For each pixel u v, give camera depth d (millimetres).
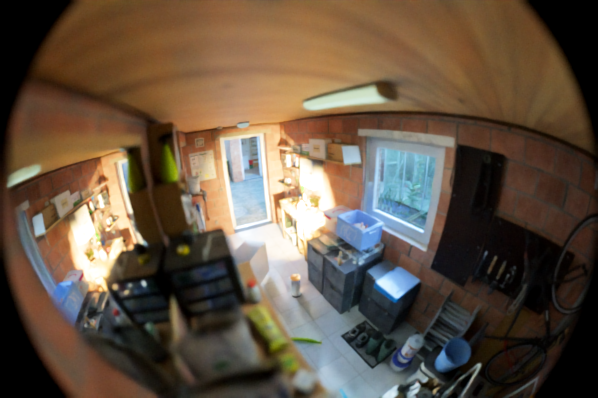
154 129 808
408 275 1721
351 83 724
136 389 151
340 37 304
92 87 204
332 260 2171
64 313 85
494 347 705
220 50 321
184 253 807
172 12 133
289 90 881
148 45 190
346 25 249
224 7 166
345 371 1427
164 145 814
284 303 2432
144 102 533
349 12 202
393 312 1647
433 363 957
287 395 315
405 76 517
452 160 1219
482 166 910
